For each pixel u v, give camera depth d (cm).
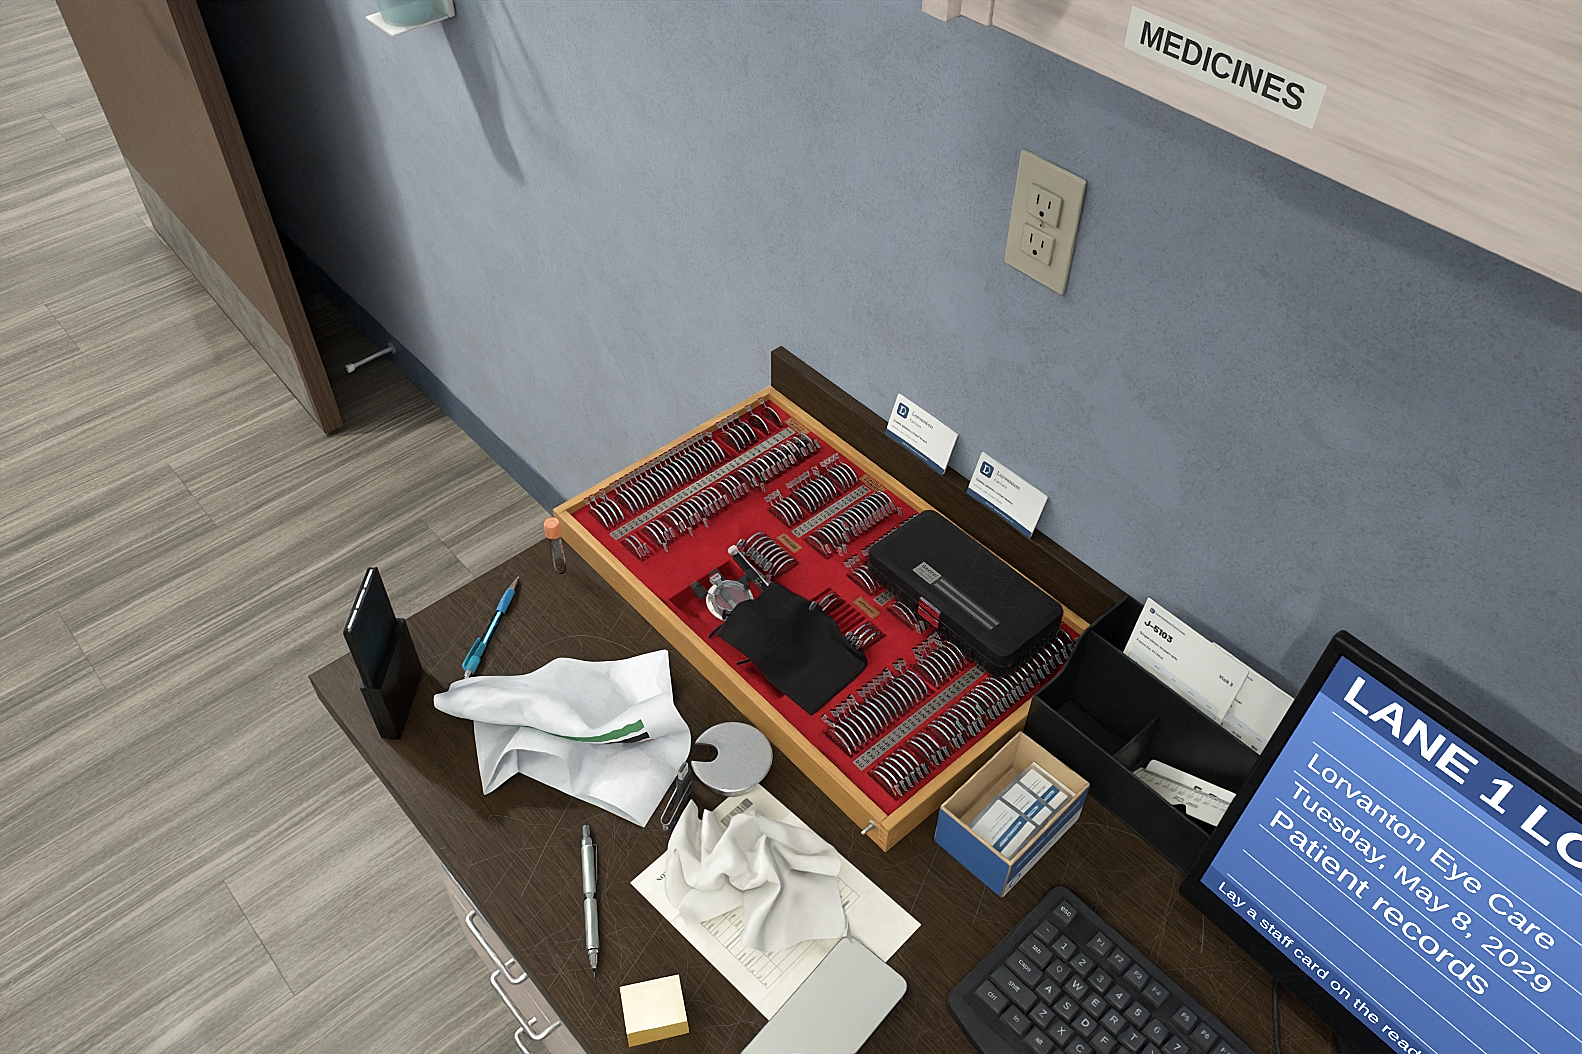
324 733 211.5
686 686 125.7
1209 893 101.5
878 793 113.8
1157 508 113.7
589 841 112.6
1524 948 81.5
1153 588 119.6
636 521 137.3
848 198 125.9
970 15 58.9
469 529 244.3
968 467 132.8
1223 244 94.0
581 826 114.8
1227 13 48.8
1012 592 123.6
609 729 115.7
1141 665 116.2
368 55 203.5
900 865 112.1
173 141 241.6
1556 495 83.5
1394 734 83.6
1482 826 81.0
